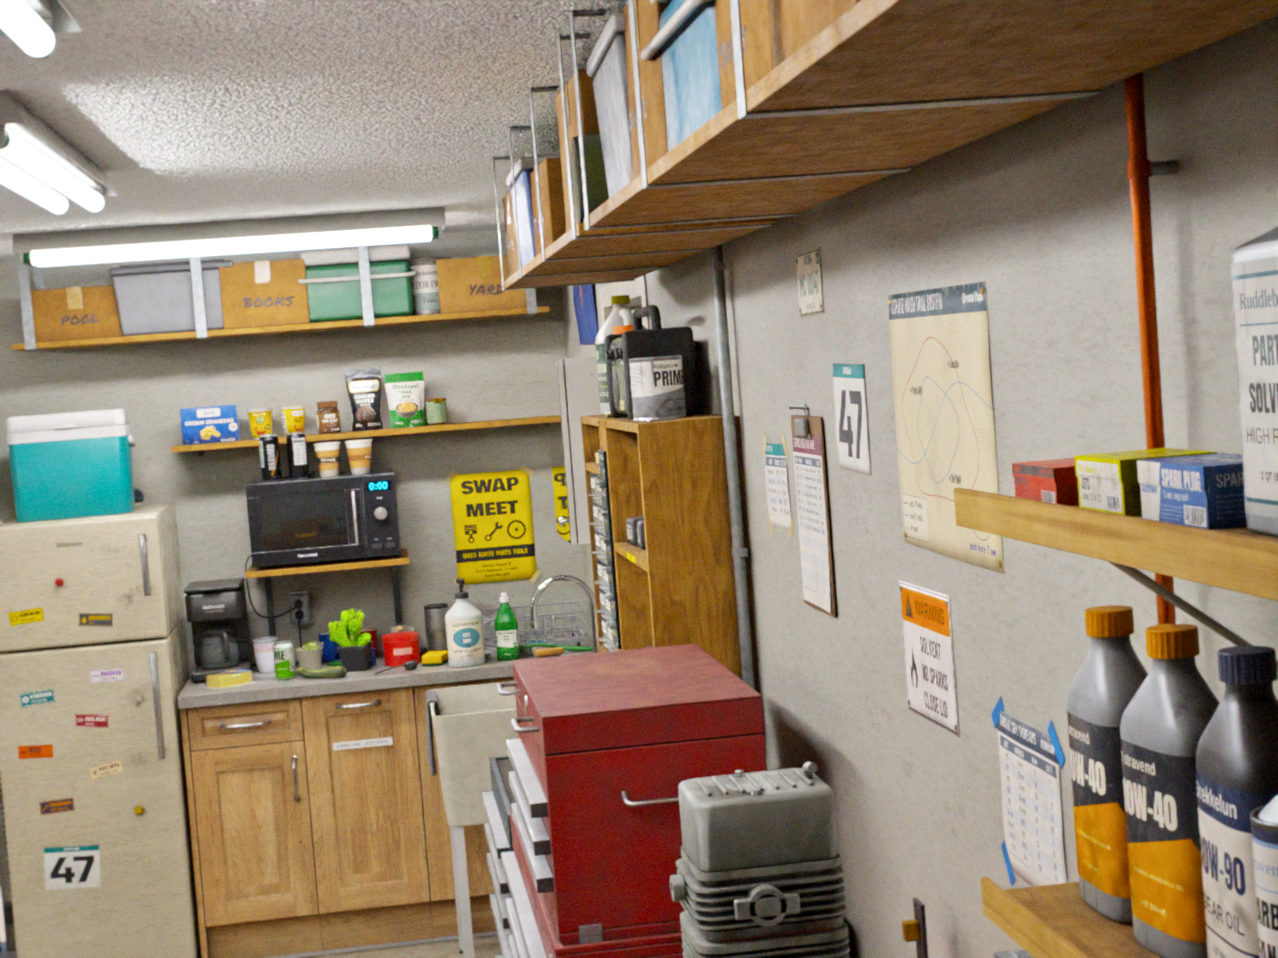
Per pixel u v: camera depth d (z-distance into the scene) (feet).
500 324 23.765
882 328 9.191
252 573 22.191
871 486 9.643
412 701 21.938
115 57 10.080
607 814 10.523
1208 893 4.483
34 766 21.313
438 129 13.864
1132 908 4.937
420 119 13.322
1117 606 5.225
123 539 21.327
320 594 23.630
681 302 14.926
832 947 6.548
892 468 9.222
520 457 23.868
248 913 21.809
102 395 23.198
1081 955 4.744
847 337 9.873
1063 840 7.267
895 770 9.646
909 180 8.543
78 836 21.407
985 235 7.574
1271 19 5.120
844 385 9.989
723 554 12.971
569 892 10.515
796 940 6.531
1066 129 6.631
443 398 23.248
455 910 22.320
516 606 23.800
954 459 8.196
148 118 12.328
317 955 22.123
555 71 11.628
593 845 10.520
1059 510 4.604
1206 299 5.646
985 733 8.116
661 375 13.416
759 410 12.270
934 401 8.414
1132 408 6.259
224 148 14.061
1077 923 5.139
